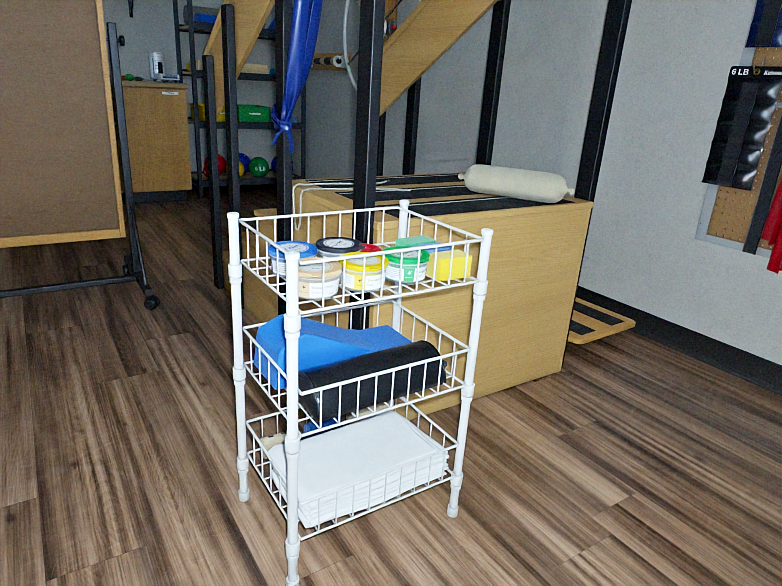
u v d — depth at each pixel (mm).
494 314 1675
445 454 1221
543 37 2523
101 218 2314
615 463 1493
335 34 4080
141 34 4139
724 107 1868
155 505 1255
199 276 2674
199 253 3012
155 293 2440
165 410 1607
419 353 1129
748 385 1950
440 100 3190
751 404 1827
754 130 1798
